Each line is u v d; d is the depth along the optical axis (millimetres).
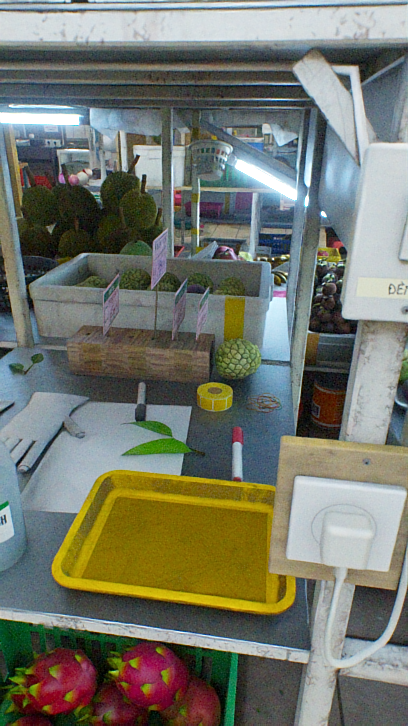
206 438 823
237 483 674
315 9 270
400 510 375
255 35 278
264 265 1399
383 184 272
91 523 626
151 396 953
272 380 1024
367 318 305
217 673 1020
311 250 974
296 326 1046
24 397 943
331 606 406
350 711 1025
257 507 665
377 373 353
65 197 1773
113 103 922
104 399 940
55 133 8279
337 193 656
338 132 304
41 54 453
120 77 496
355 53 419
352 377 372
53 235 1912
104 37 289
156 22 283
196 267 1458
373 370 353
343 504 380
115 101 920
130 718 929
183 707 930
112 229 1765
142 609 526
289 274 1520
